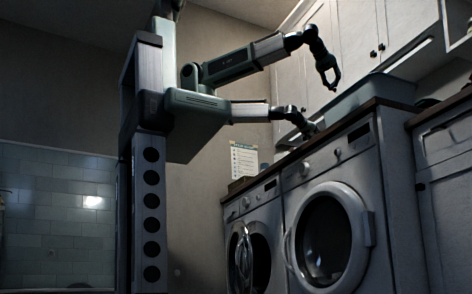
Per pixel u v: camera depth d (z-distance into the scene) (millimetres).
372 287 1709
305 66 2957
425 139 1721
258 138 3246
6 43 3293
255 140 3229
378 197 1707
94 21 3349
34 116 3277
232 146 3117
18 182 3127
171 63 2073
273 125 3311
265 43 1804
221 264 2891
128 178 2043
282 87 3202
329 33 2735
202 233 2868
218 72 1878
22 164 3163
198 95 1806
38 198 3166
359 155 1815
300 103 2970
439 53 2284
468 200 1547
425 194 1695
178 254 2758
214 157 3028
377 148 1734
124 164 2049
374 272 1704
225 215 2847
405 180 1718
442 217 1633
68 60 3485
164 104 1788
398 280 1598
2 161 3107
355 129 1837
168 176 2831
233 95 3211
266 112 2116
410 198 1712
